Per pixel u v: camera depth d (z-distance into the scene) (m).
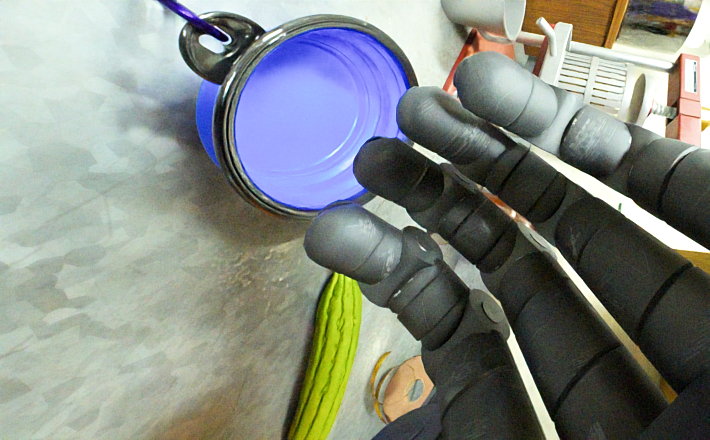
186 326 0.117
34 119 0.068
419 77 0.272
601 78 0.373
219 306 0.131
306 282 0.186
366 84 0.192
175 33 0.097
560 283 0.090
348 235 0.083
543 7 0.534
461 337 0.091
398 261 0.095
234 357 0.142
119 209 0.090
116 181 0.088
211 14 0.082
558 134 0.081
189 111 0.106
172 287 0.110
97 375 0.088
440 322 0.092
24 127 0.066
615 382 0.060
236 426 0.148
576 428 0.056
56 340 0.078
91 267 0.084
